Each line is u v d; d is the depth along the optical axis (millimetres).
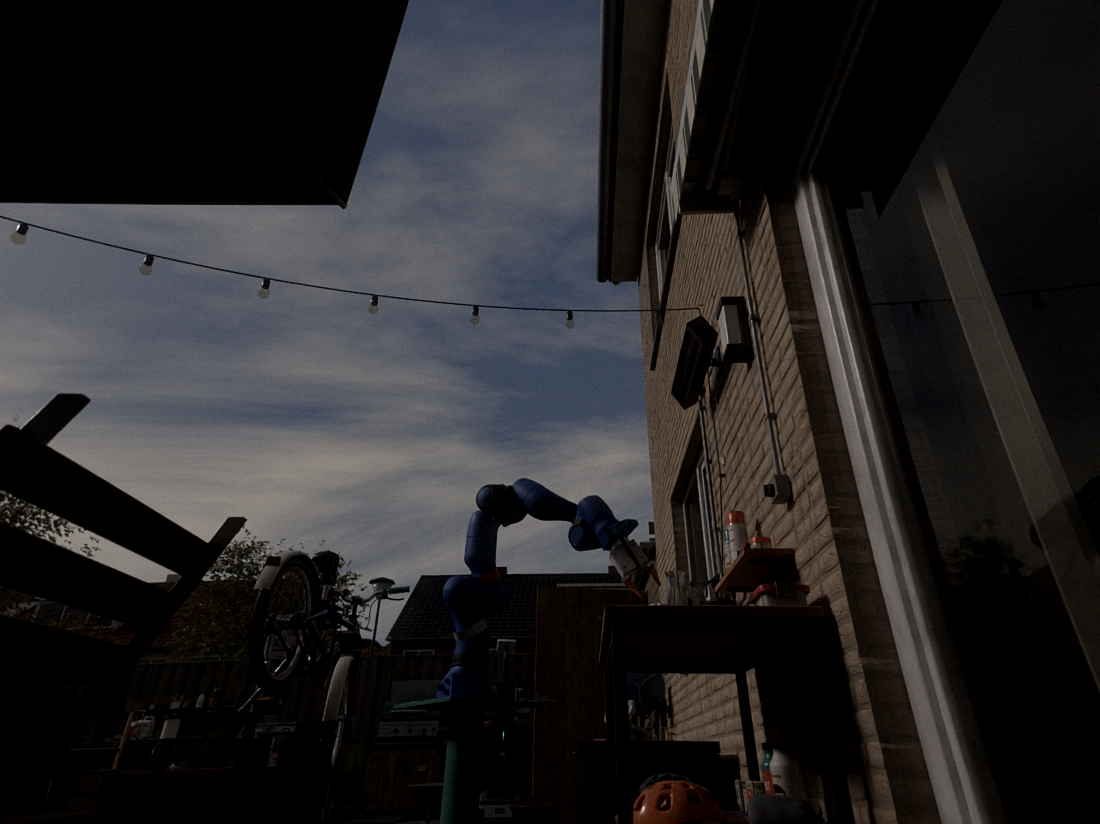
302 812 6927
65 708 9047
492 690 7732
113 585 970
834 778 1551
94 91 1954
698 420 3679
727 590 2386
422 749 8030
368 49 1739
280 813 6440
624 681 1655
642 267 6734
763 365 2302
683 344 2908
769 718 2327
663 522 5269
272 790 6269
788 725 2114
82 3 1797
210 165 2101
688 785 1721
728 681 2969
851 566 1655
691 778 2815
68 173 2136
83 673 993
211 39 1830
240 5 1734
